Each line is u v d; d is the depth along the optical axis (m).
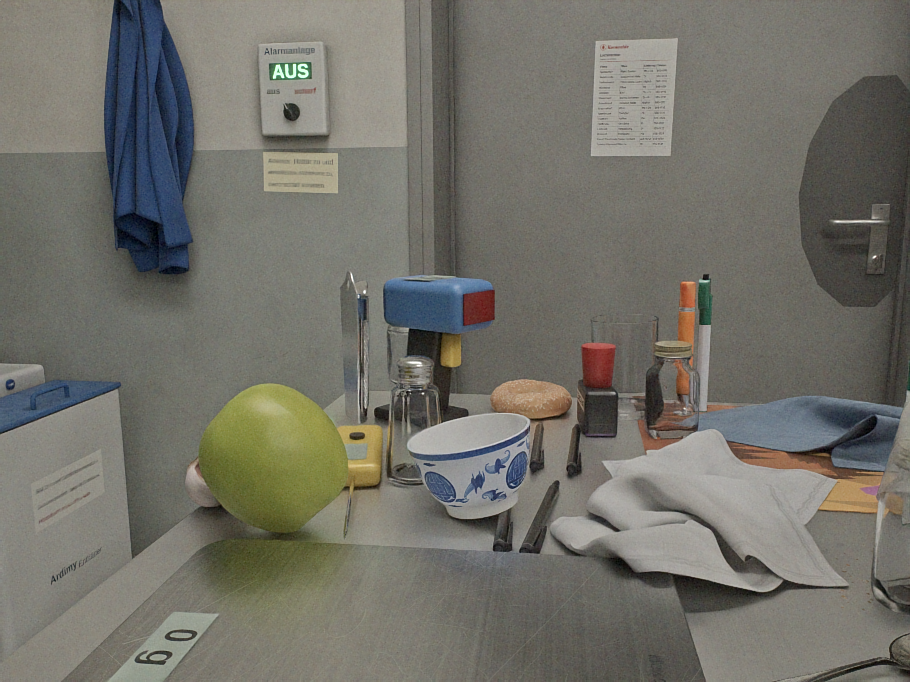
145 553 0.504
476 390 2.274
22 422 1.743
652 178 2.091
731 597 0.441
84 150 2.079
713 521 0.470
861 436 0.681
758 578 0.452
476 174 2.168
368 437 0.683
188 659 0.354
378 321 2.022
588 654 0.355
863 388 2.092
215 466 0.494
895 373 2.048
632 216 2.116
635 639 0.367
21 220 2.145
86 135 2.070
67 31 2.030
